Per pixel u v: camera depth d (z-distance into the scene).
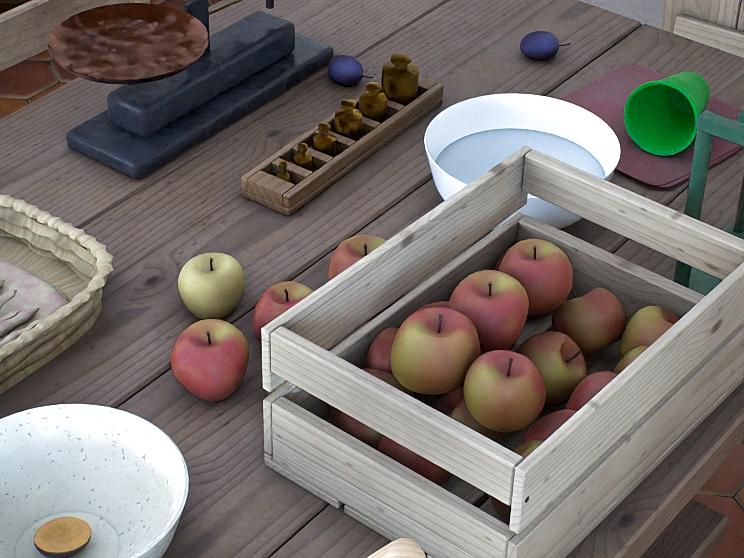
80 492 1.377
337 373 1.305
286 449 1.400
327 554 1.351
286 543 1.360
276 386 1.381
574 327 1.494
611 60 2.019
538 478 1.240
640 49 2.043
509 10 2.117
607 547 1.364
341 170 1.791
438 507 1.300
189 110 1.847
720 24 3.165
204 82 1.849
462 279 1.566
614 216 1.525
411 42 2.043
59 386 1.510
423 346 1.359
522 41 2.007
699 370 1.433
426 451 1.277
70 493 1.377
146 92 1.811
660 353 1.337
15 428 1.365
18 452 1.372
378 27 2.074
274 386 1.379
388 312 1.489
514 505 1.239
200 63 1.865
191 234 1.706
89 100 1.917
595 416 1.280
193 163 1.813
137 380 1.519
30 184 1.775
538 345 1.452
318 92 1.941
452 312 1.388
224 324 1.496
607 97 1.935
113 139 1.808
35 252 1.662
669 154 1.826
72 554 1.322
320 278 1.651
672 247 1.497
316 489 1.399
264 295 1.543
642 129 1.853
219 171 1.802
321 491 1.396
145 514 1.351
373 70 1.986
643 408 1.356
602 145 1.740
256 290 1.632
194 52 1.762
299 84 1.956
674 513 1.437
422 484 1.310
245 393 1.509
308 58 1.961
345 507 1.383
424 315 1.386
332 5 2.118
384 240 1.602
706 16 3.172
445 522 1.303
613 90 1.949
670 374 1.375
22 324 1.560
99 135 1.814
